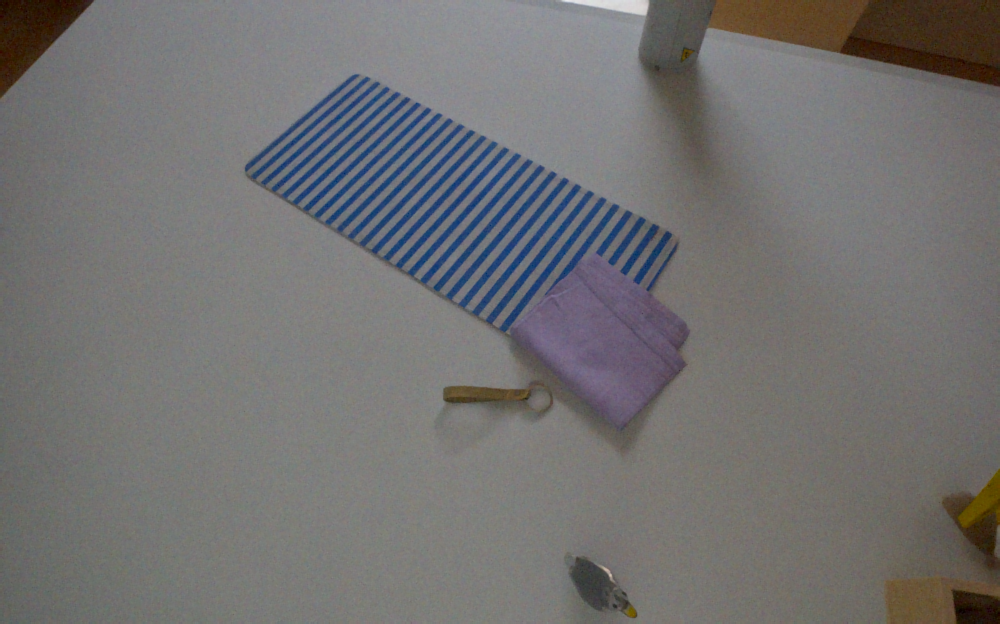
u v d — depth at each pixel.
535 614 0.528
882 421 0.618
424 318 0.665
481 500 0.574
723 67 0.869
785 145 0.798
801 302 0.683
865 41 1.981
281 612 0.524
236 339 0.649
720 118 0.820
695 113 0.823
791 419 0.617
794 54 0.892
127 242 0.706
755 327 0.667
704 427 0.612
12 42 2.039
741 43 0.901
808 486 0.585
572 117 0.815
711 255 0.712
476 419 0.611
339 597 0.531
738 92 0.845
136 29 0.891
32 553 0.542
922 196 0.762
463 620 0.525
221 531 0.555
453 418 0.611
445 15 0.914
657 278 0.695
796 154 0.791
